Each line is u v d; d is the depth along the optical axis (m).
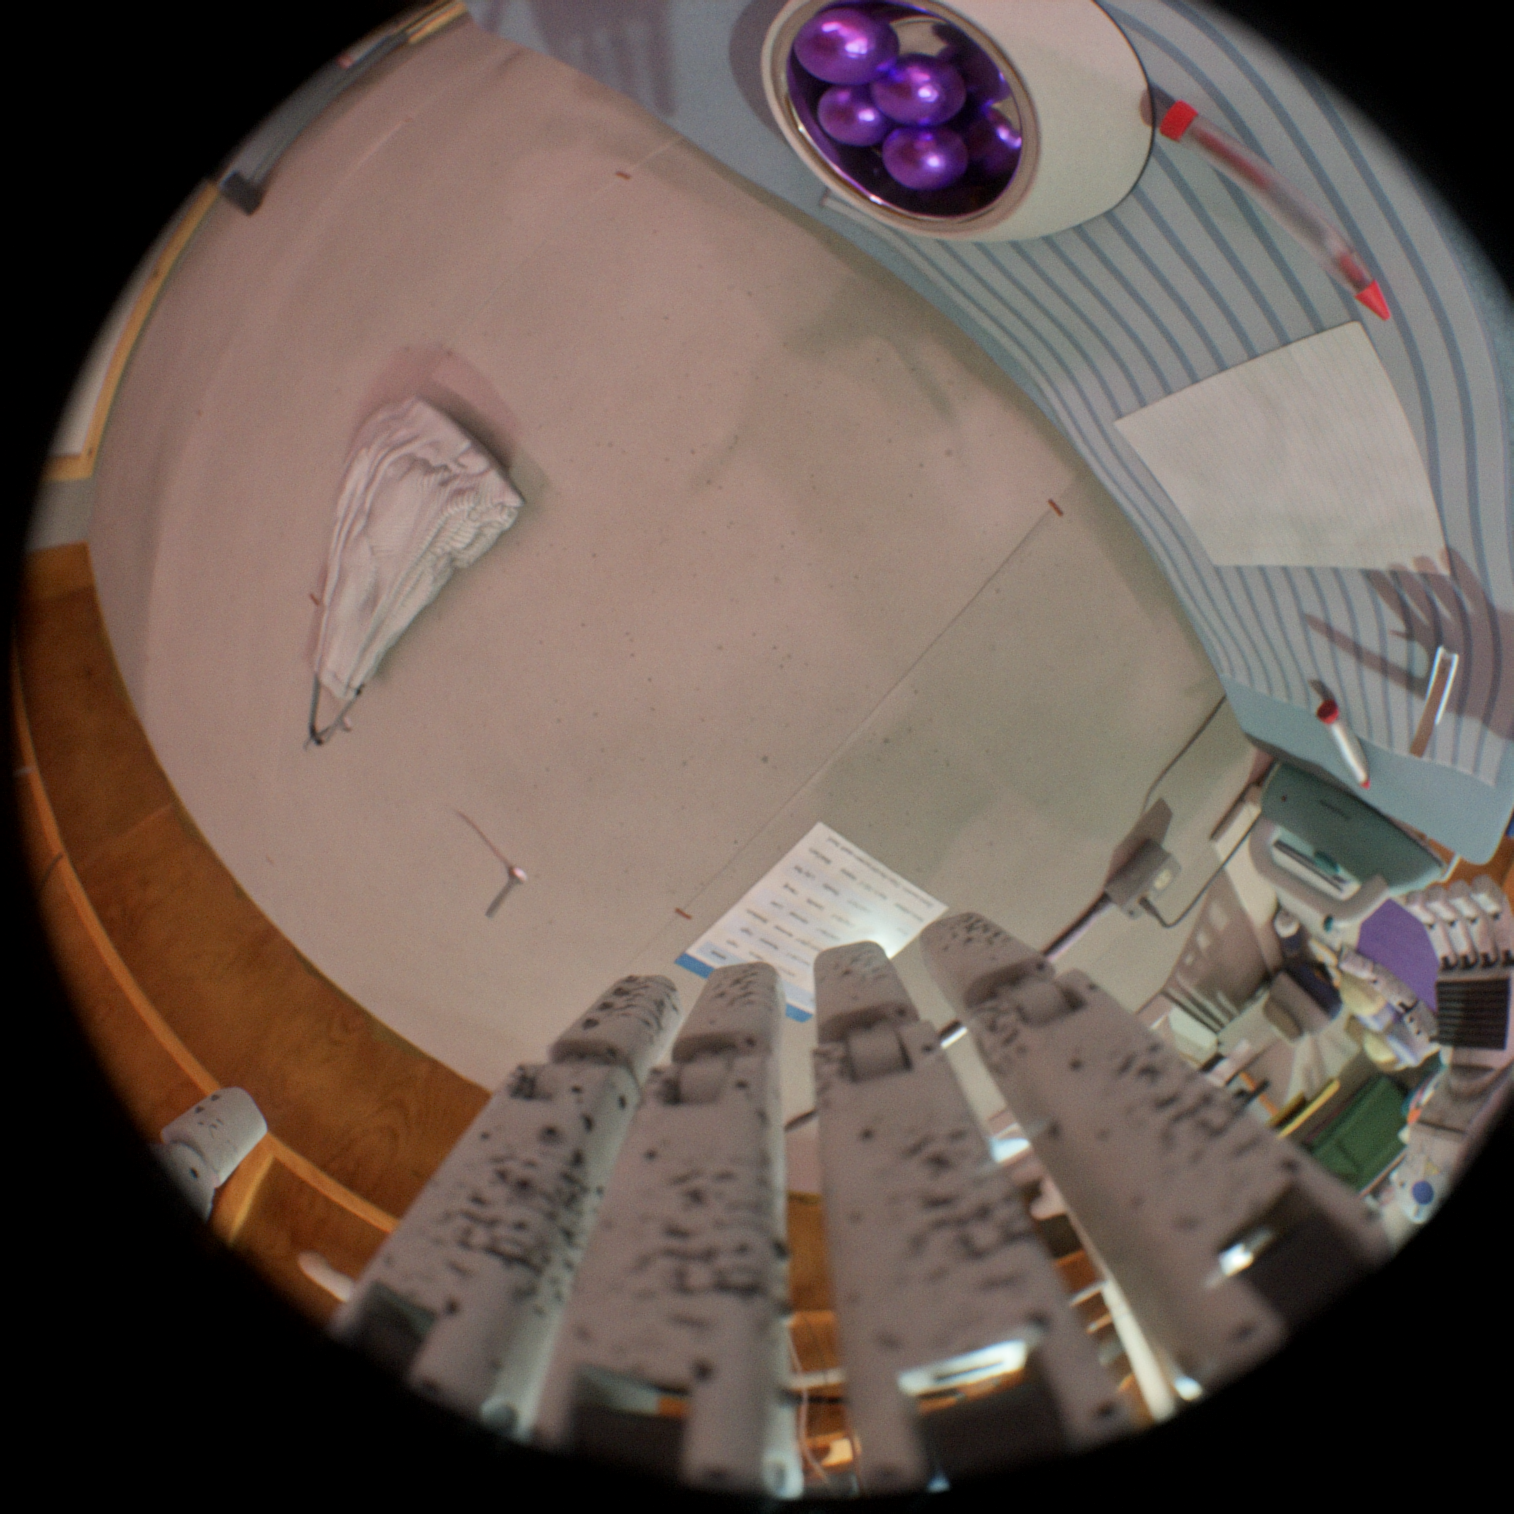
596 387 0.340
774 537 0.397
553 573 0.383
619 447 0.360
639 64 0.104
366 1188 0.267
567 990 0.518
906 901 0.518
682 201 0.286
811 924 0.513
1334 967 0.462
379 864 0.442
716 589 0.404
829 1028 0.050
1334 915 0.255
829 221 0.248
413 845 0.439
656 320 0.328
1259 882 0.610
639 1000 0.063
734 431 0.368
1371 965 0.139
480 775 0.426
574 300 0.309
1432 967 0.169
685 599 0.404
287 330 0.220
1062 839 0.522
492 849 0.450
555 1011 0.530
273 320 0.202
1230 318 0.119
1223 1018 0.831
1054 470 0.401
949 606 0.430
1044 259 0.175
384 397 0.300
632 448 0.361
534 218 0.265
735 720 0.439
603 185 0.264
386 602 0.300
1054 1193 0.955
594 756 0.434
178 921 0.278
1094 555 0.429
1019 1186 1.055
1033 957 0.052
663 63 0.104
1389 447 0.085
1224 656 0.363
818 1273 0.688
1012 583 0.429
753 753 0.449
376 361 0.283
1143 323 0.167
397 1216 0.264
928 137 0.104
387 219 0.207
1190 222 0.089
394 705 0.393
